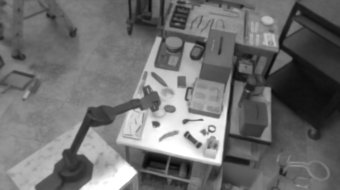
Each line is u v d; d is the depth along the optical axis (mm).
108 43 3333
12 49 2951
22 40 3248
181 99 1954
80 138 1373
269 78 2910
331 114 2696
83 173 1533
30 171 1554
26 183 1512
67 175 1470
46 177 1484
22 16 2811
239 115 2172
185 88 2019
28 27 3394
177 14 2428
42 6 3333
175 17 2384
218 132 1812
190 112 1879
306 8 2170
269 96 2340
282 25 3834
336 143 2719
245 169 2154
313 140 2719
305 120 2666
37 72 2969
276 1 4194
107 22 3572
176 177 2046
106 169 1595
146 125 1801
